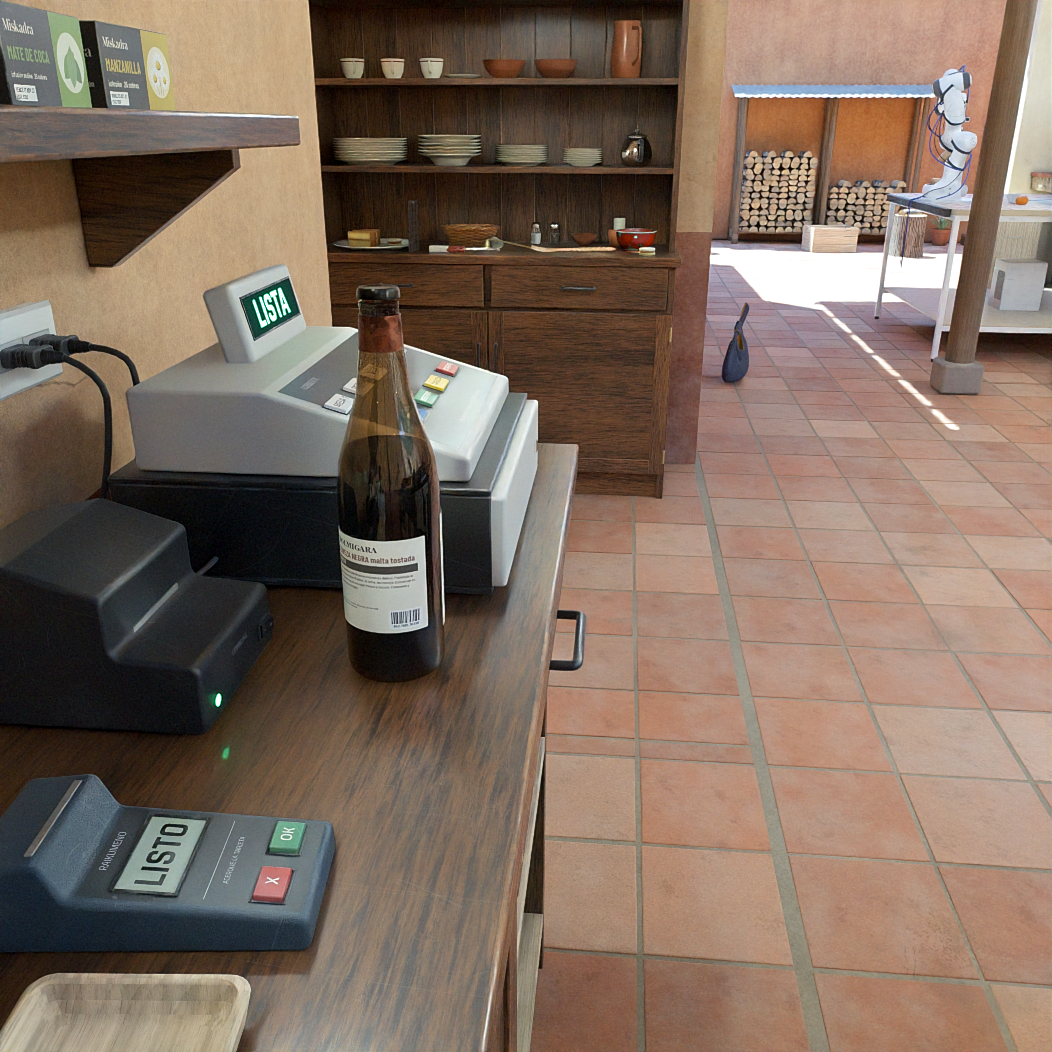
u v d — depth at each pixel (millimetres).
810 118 11439
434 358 1082
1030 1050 1474
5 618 642
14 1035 429
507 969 724
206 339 1337
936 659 2559
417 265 3389
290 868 514
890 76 11194
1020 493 3724
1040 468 3998
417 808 602
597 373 3479
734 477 3884
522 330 3446
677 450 4021
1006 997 1564
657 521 3448
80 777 540
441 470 837
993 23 10898
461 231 3543
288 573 873
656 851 1876
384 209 3752
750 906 1745
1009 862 1851
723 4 3392
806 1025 1517
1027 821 1961
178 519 863
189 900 491
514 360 3490
